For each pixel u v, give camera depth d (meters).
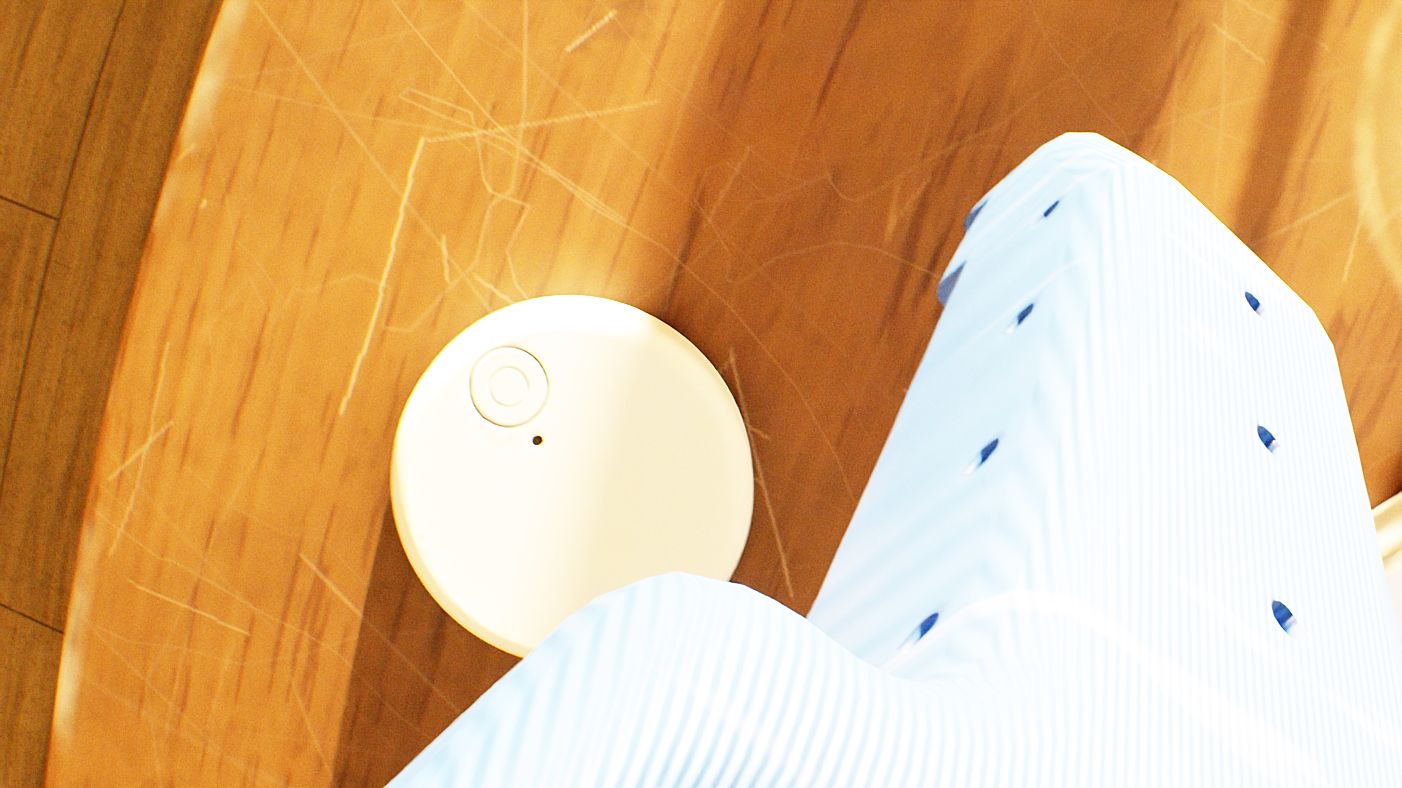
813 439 0.188
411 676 0.184
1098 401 0.055
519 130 0.172
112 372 0.949
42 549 0.962
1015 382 0.059
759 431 0.186
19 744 0.986
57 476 0.954
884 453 0.066
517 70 0.171
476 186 0.173
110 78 0.904
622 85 0.174
